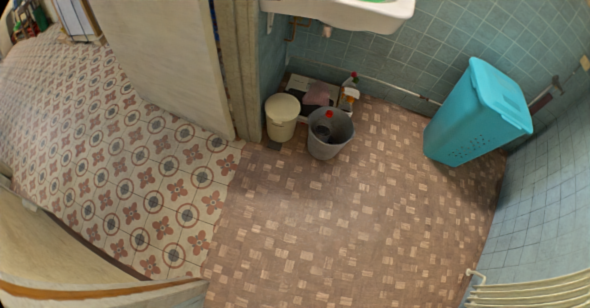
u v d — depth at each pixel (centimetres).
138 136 113.6
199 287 76.4
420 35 96.0
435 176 125.9
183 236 96.9
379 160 125.3
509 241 91.9
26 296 9.3
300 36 117.1
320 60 129.3
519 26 66.5
